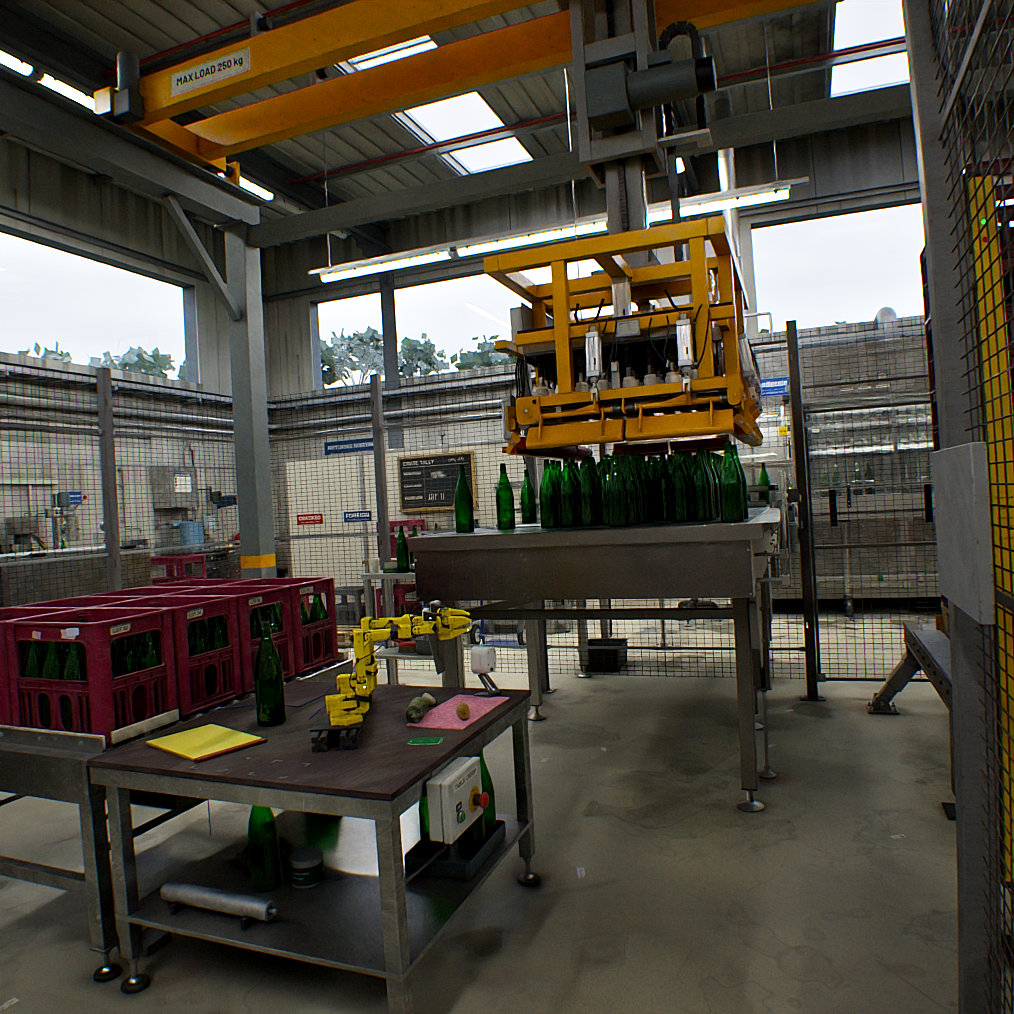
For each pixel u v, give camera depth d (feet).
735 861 8.544
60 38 20.599
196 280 35.487
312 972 6.876
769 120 14.155
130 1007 6.417
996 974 3.815
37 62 19.897
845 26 23.977
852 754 11.683
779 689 15.809
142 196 32.597
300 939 6.191
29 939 7.555
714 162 31.959
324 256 38.982
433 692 8.621
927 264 4.336
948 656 10.434
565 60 14.322
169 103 14.945
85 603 9.754
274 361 40.204
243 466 18.514
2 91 12.872
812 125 13.893
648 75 11.538
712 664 18.524
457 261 36.295
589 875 8.458
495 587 10.519
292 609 9.862
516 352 11.752
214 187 17.897
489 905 7.935
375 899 6.805
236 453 18.584
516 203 35.186
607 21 12.628
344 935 6.226
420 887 6.988
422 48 24.227
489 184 16.218
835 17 22.433
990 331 4.118
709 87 11.397
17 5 19.060
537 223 34.840
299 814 8.871
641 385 11.591
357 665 7.030
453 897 6.773
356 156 30.302
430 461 25.459
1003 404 4.103
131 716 7.364
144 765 6.500
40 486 27.467
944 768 10.800
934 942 6.676
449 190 16.556
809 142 30.579
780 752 12.022
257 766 6.353
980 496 3.233
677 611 10.248
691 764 11.770
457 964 6.903
